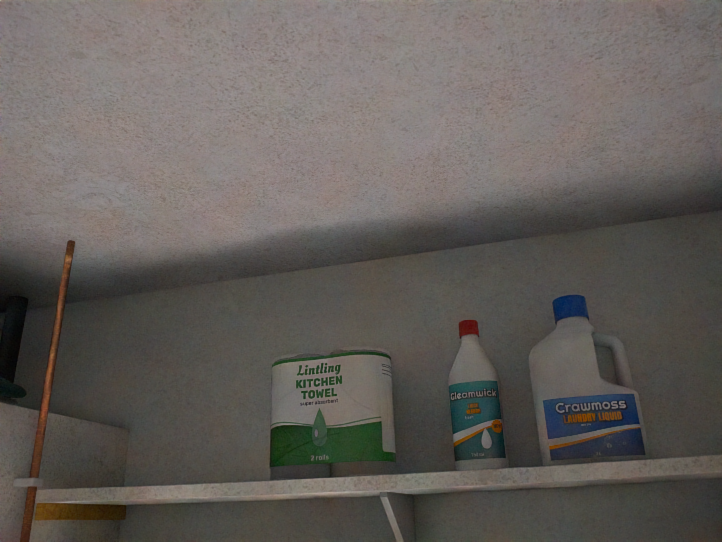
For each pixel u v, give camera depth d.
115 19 0.672
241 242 1.227
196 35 0.700
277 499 1.159
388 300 1.286
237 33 0.700
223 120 0.852
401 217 1.147
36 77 0.754
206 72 0.759
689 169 1.013
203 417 1.308
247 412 1.284
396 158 0.958
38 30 0.682
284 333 1.327
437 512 1.106
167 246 1.234
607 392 0.947
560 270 1.205
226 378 1.327
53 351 1.105
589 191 1.075
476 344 1.064
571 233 1.226
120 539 1.260
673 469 0.799
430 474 0.885
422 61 0.754
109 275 1.367
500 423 0.996
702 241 1.147
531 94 0.820
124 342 1.437
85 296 1.487
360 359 1.051
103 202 1.057
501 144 0.930
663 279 1.142
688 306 1.112
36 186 0.998
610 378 1.106
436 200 1.090
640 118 0.876
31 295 1.469
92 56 0.725
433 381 1.196
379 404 1.030
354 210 1.115
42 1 0.644
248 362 1.326
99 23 0.677
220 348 1.358
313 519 1.164
